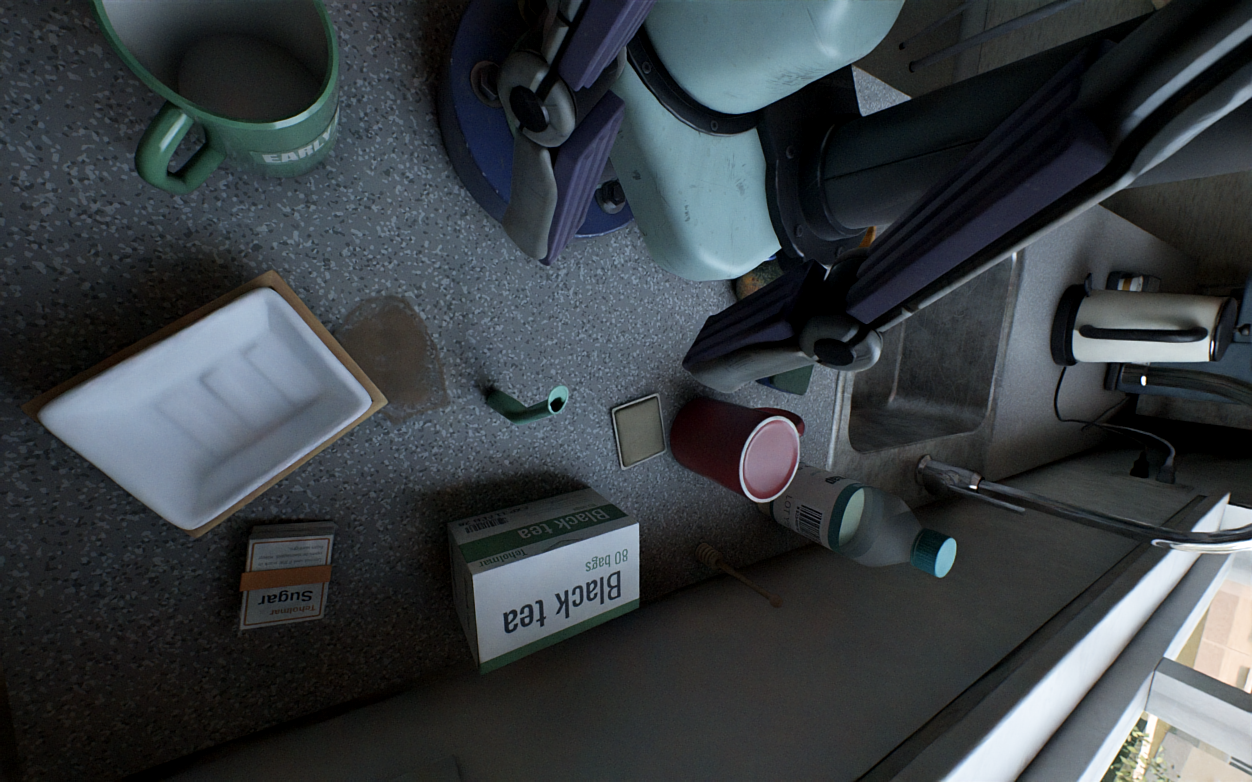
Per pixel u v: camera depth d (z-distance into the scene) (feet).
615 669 1.304
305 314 0.854
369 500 1.073
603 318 1.323
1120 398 4.413
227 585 0.956
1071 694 1.453
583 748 1.061
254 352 0.853
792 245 0.778
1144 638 1.908
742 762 1.046
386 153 0.984
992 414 2.860
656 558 1.577
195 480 0.827
